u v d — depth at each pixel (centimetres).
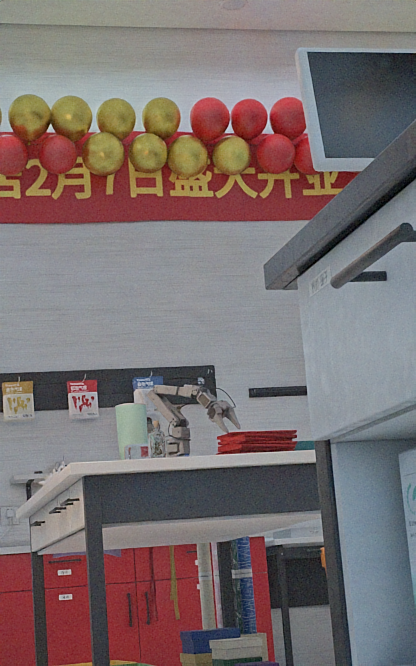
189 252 731.2
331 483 139.6
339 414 131.1
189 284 727.6
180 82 749.8
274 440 372.8
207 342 723.3
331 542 139.5
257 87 759.5
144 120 722.0
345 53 153.0
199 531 410.1
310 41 772.3
